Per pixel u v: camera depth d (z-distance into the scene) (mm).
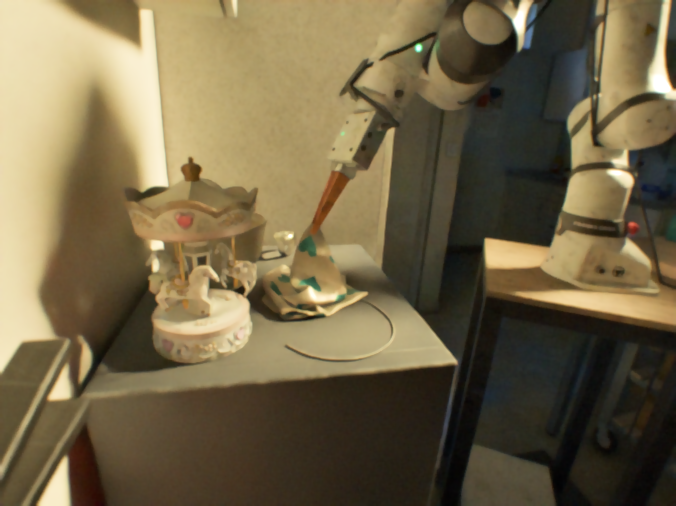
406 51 504
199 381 360
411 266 2439
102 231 422
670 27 2645
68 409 170
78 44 366
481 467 1094
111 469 364
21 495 129
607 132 651
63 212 337
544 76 3438
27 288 281
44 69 306
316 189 798
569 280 751
